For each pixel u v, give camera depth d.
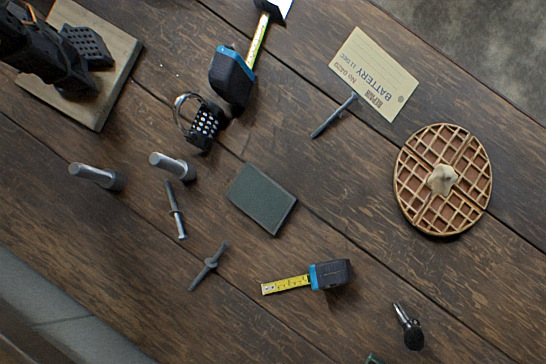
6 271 0.425
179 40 0.466
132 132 0.460
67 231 0.455
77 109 0.447
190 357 0.449
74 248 0.454
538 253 0.458
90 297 0.451
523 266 0.457
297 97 0.464
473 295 0.455
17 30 0.330
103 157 0.458
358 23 0.469
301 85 0.465
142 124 0.461
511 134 0.464
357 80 0.463
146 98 0.462
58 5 0.452
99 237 0.455
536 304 0.455
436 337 0.452
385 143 0.463
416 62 0.467
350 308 0.453
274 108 0.464
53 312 0.416
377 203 0.459
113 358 0.413
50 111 0.460
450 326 0.453
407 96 0.462
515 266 0.457
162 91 0.463
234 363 0.449
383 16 0.469
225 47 0.407
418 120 0.464
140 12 0.468
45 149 0.459
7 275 0.420
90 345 0.408
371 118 0.463
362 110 0.464
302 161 0.461
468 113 0.465
